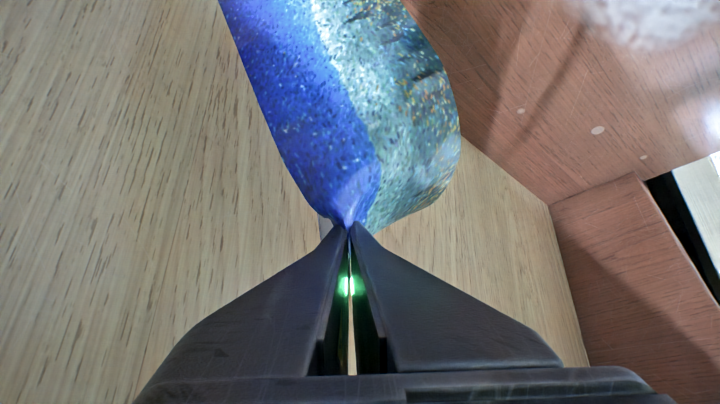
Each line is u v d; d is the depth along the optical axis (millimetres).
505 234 429
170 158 202
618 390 51
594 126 434
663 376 403
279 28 159
